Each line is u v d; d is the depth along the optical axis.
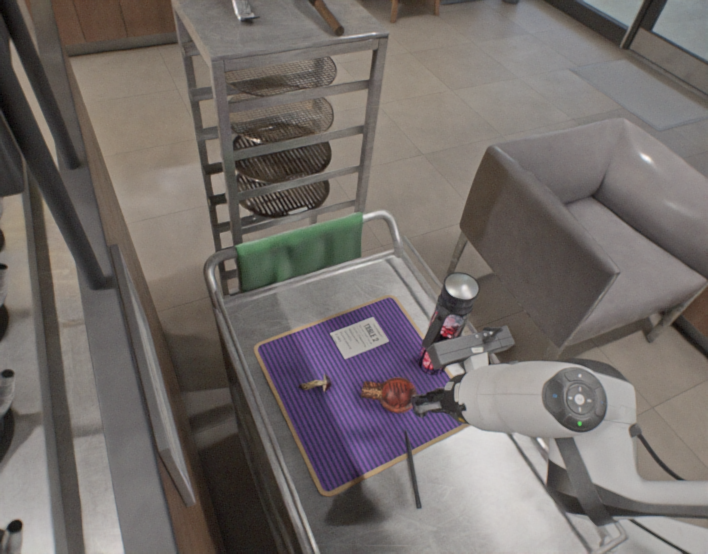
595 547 0.877
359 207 1.481
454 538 0.872
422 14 4.428
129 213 2.562
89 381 0.966
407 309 1.191
